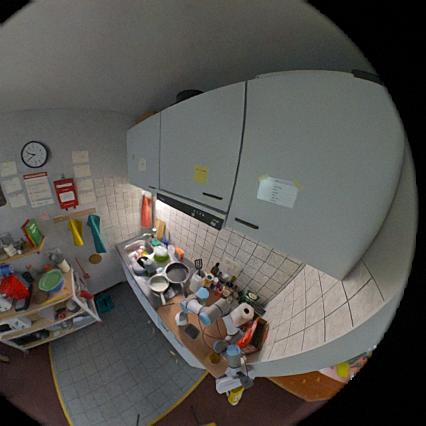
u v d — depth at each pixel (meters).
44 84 0.278
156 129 0.652
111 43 0.194
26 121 0.434
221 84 0.447
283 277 0.500
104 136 0.898
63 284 0.798
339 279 0.137
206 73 0.381
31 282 0.680
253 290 0.679
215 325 0.602
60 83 0.324
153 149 0.731
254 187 0.338
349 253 0.122
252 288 0.685
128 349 0.841
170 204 0.693
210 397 0.375
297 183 0.229
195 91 0.450
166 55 0.286
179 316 0.676
